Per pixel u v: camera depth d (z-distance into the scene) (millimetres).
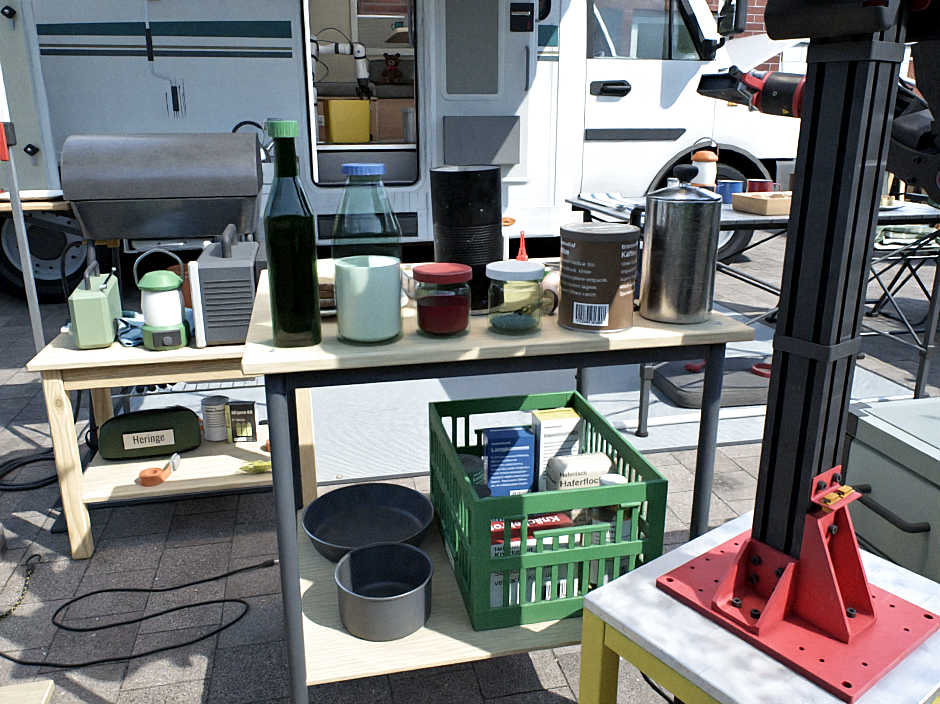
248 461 1965
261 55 4020
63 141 3944
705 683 763
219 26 3940
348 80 6269
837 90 703
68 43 3823
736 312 4052
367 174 878
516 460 1436
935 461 1339
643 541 1158
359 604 1105
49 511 2041
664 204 984
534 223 4586
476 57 4129
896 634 810
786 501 824
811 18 667
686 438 2473
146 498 2101
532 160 4353
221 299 1719
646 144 4733
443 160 4275
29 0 3464
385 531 1411
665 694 1378
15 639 1544
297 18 4002
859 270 754
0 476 2204
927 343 2619
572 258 968
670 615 858
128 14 3840
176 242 2158
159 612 1614
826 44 702
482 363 962
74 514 1780
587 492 1112
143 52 3902
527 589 1177
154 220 2083
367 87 5071
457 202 1019
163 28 3890
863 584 827
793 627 821
